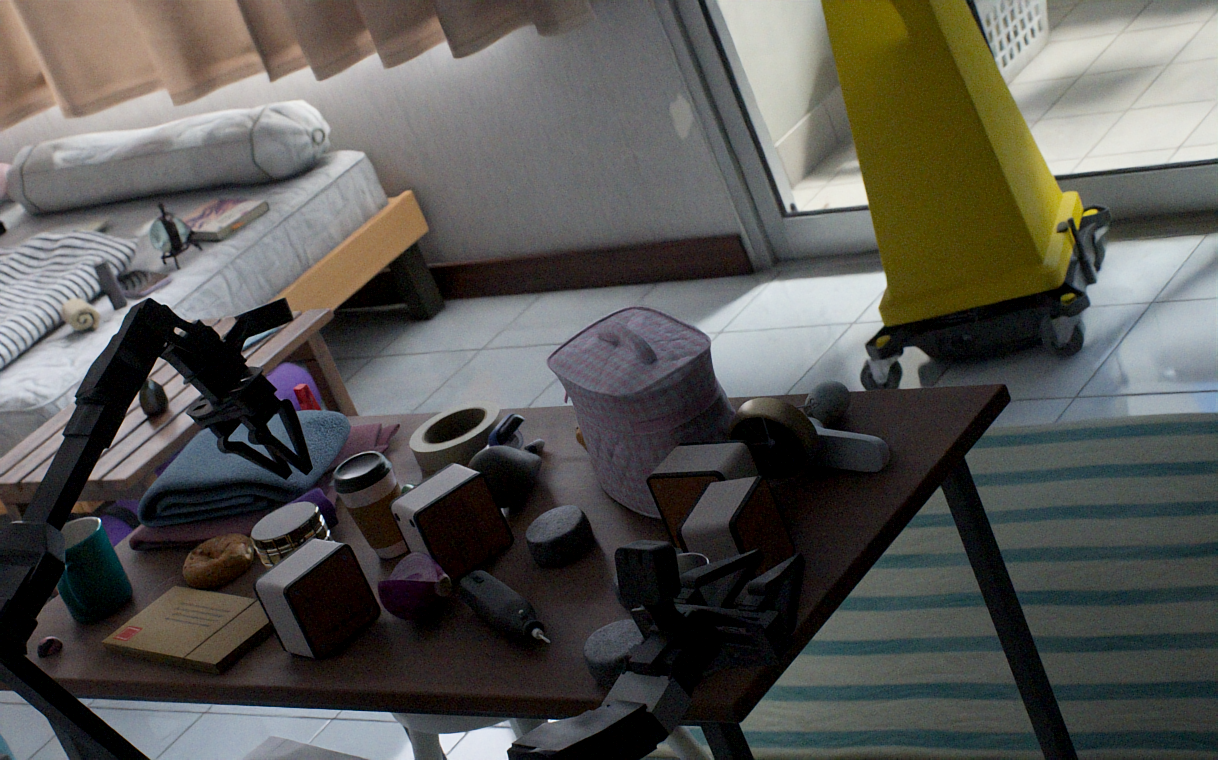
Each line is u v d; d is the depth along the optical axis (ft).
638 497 9.407
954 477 9.406
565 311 18.378
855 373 15.801
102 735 8.798
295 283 18.131
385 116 18.834
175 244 17.824
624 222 18.140
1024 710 12.028
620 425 9.275
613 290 18.389
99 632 10.305
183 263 17.943
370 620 9.496
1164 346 14.646
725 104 17.238
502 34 17.301
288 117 18.553
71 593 10.223
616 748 7.240
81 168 19.736
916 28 14.593
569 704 8.523
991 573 9.549
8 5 19.961
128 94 19.519
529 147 18.249
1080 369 14.777
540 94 17.943
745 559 7.789
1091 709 11.841
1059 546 13.175
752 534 8.560
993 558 9.547
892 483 8.969
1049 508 13.537
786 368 16.223
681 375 9.145
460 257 19.170
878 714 12.442
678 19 17.053
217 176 18.934
